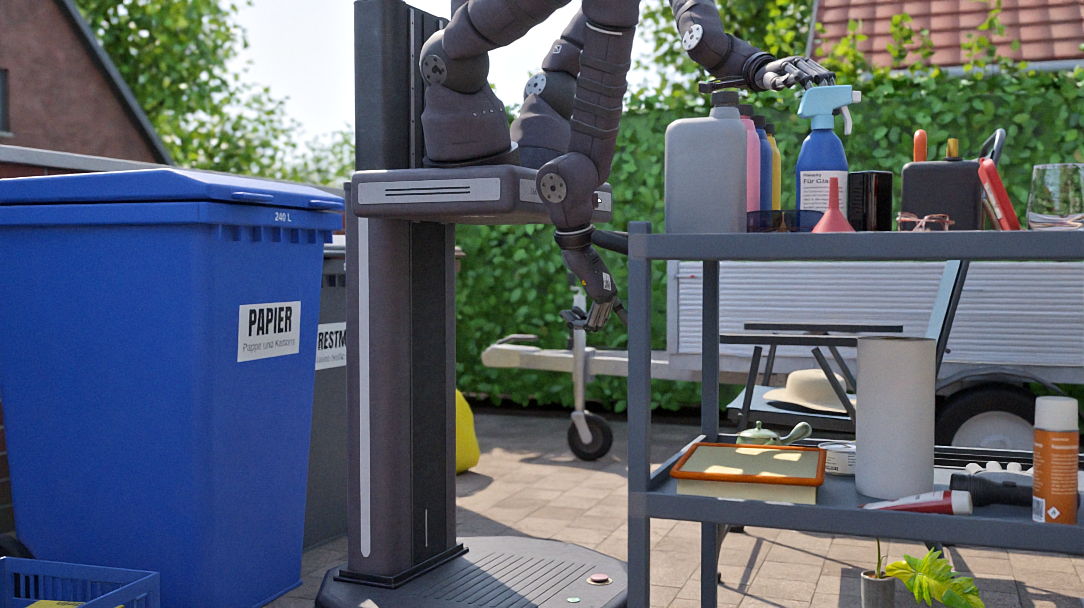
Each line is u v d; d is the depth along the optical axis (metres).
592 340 5.591
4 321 2.433
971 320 3.546
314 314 2.697
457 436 4.090
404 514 1.928
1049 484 1.320
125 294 2.320
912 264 3.602
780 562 2.937
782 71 1.662
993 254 1.291
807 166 1.572
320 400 3.040
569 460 4.443
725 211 1.468
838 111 1.627
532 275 5.711
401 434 1.915
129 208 2.271
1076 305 3.435
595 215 1.979
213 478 2.334
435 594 1.855
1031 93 4.825
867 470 1.533
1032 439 3.350
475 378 5.863
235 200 2.290
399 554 1.917
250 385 2.444
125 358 2.337
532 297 5.706
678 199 1.496
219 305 2.309
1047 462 1.321
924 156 1.567
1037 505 1.335
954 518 1.317
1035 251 1.274
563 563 2.046
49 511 2.445
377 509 1.903
